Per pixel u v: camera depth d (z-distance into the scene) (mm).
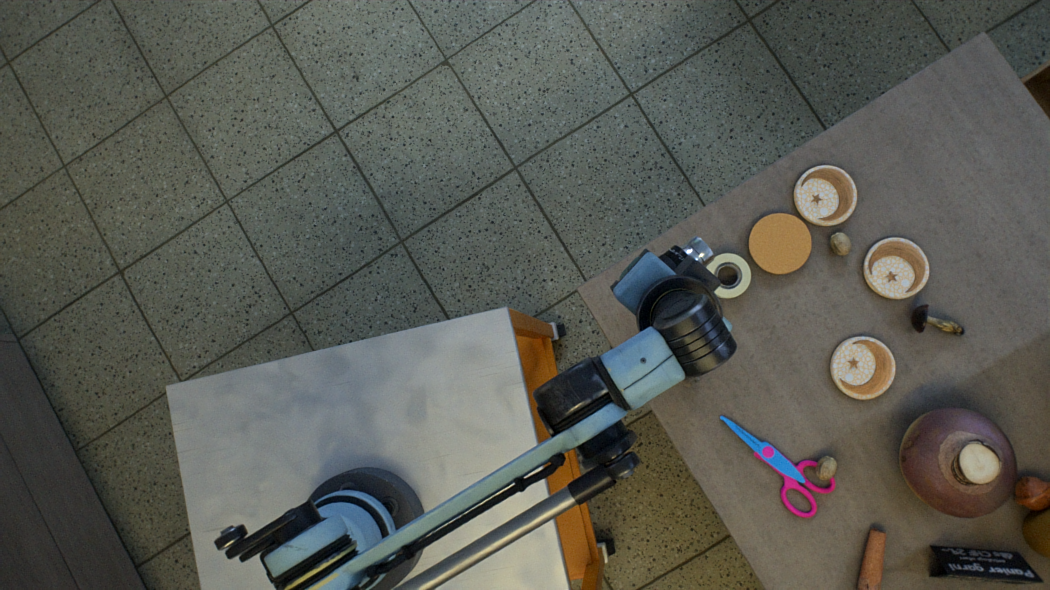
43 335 2021
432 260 1918
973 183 1059
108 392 1989
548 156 1904
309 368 1156
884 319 1059
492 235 1906
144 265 2004
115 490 1967
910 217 1065
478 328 1132
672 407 1083
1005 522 1023
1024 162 1054
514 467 642
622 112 1892
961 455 928
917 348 1052
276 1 2017
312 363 1156
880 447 1048
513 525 613
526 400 1116
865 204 1074
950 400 1042
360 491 1088
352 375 1148
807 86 1846
